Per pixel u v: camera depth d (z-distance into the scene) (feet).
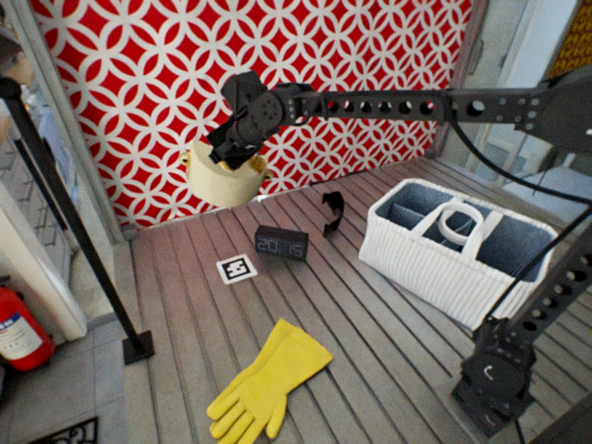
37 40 2.120
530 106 1.045
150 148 3.000
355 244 3.202
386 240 2.622
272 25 2.888
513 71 6.316
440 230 2.587
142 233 3.330
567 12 8.344
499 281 2.134
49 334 4.856
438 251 2.343
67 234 6.214
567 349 2.312
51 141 5.755
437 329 2.435
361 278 2.894
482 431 1.848
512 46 5.969
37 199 5.373
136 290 2.736
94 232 7.198
